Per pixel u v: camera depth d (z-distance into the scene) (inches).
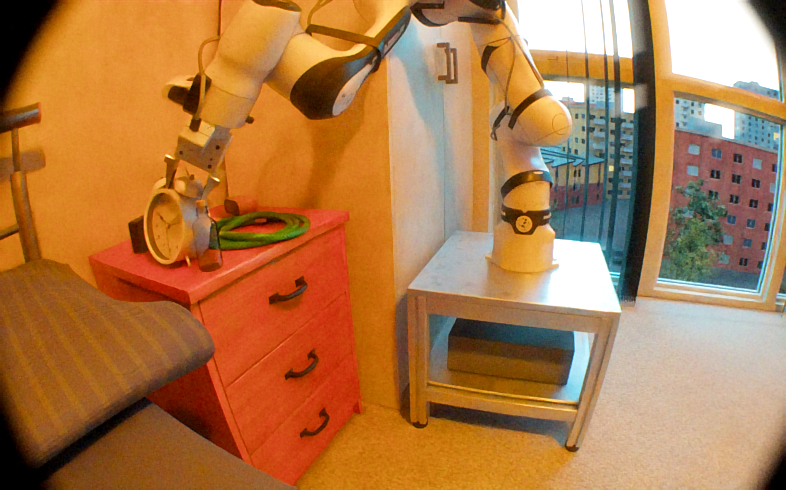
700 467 24.96
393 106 30.61
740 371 36.25
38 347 7.65
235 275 21.11
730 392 33.29
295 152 34.53
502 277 33.22
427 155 39.21
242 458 22.62
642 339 48.31
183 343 11.43
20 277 10.41
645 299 59.70
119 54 24.07
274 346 25.67
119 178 27.56
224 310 21.04
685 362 41.32
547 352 32.70
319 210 33.04
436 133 41.13
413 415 36.63
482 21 26.22
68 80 19.86
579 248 39.56
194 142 15.03
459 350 35.87
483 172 61.08
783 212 43.07
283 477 27.00
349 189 33.55
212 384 20.36
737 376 35.54
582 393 29.63
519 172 31.99
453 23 43.41
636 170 51.12
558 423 35.79
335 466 32.24
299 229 25.86
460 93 48.58
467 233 45.50
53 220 21.42
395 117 31.22
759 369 35.18
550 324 28.60
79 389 7.76
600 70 52.06
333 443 35.14
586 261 35.94
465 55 49.58
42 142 19.04
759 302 49.69
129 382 9.16
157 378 10.16
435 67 38.82
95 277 24.79
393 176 32.31
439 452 33.80
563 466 30.18
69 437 6.80
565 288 30.50
